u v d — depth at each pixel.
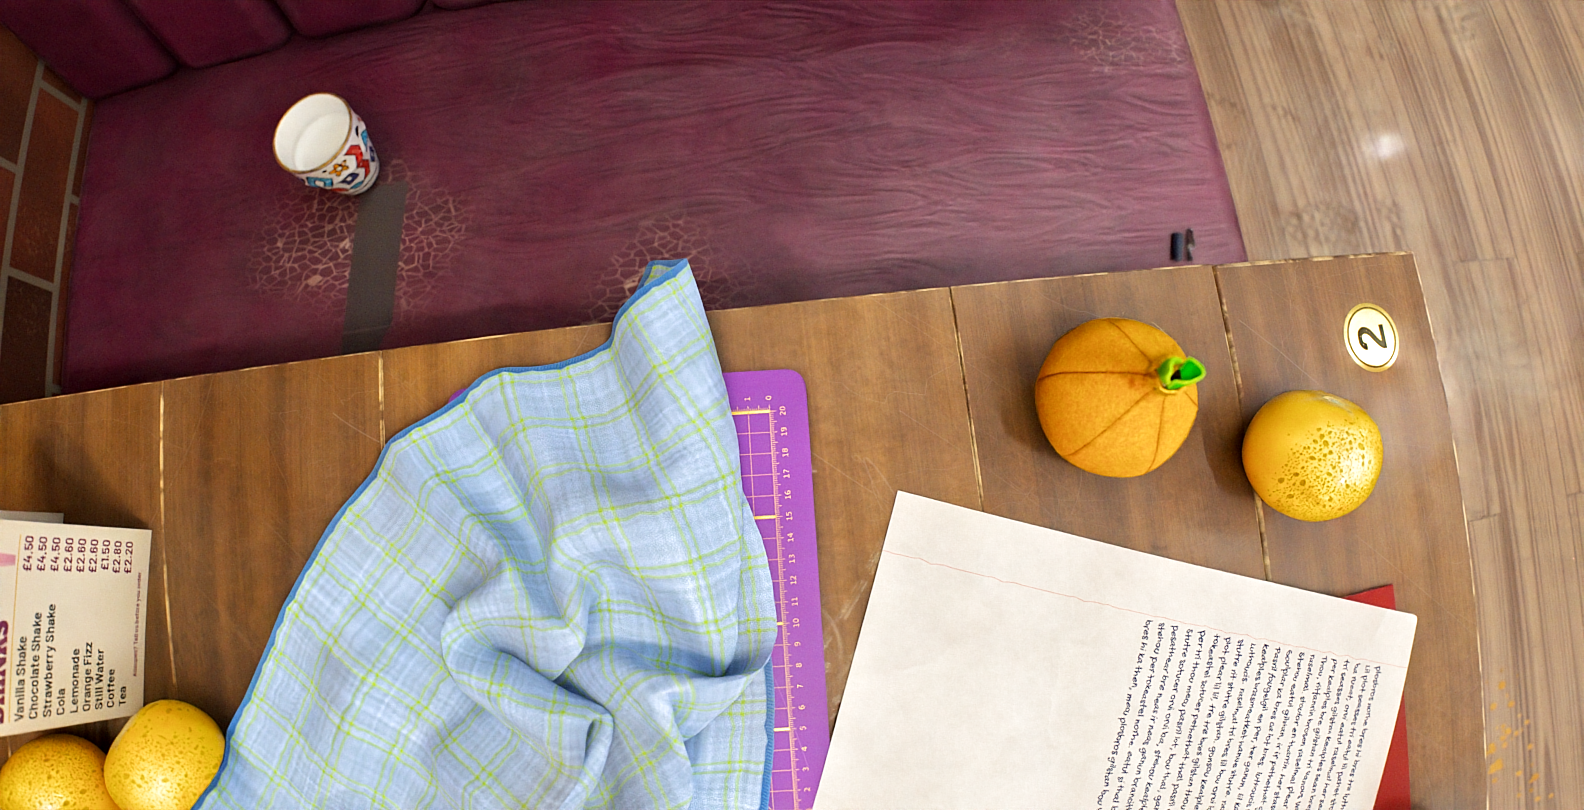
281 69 0.738
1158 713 0.363
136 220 0.708
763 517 0.379
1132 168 0.728
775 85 0.736
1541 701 1.075
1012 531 0.382
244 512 0.377
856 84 0.738
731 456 0.366
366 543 0.372
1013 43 0.749
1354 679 0.366
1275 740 0.361
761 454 0.384
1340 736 0.361
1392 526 0.384
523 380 0.381
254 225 0.708
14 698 0.281
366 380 0.390
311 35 0.725
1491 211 1.230
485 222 0.710
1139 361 0.318
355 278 0.698
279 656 0.363
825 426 0.390
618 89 0.734
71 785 0.303
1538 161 1.254
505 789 0.324
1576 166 1.256
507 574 0.342
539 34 0.744
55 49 0.638
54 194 0.702
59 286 0.710
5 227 0.631
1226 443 0.391
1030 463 0.388
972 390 0.394
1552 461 1.150
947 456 0.388
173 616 0.366
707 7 0.751
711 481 0.361
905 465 0.387
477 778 0.330
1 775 0.292
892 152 0.726
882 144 0.727
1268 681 0.366
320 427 0.386
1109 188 0.724
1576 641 1.093
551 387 0.384
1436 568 0.380
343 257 0.702
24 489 0.375
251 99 0.732
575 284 0.700
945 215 0.716
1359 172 1.234
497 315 0.695
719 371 0.379
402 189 0.713
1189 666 0.368
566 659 0.349
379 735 0.355
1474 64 1.287
